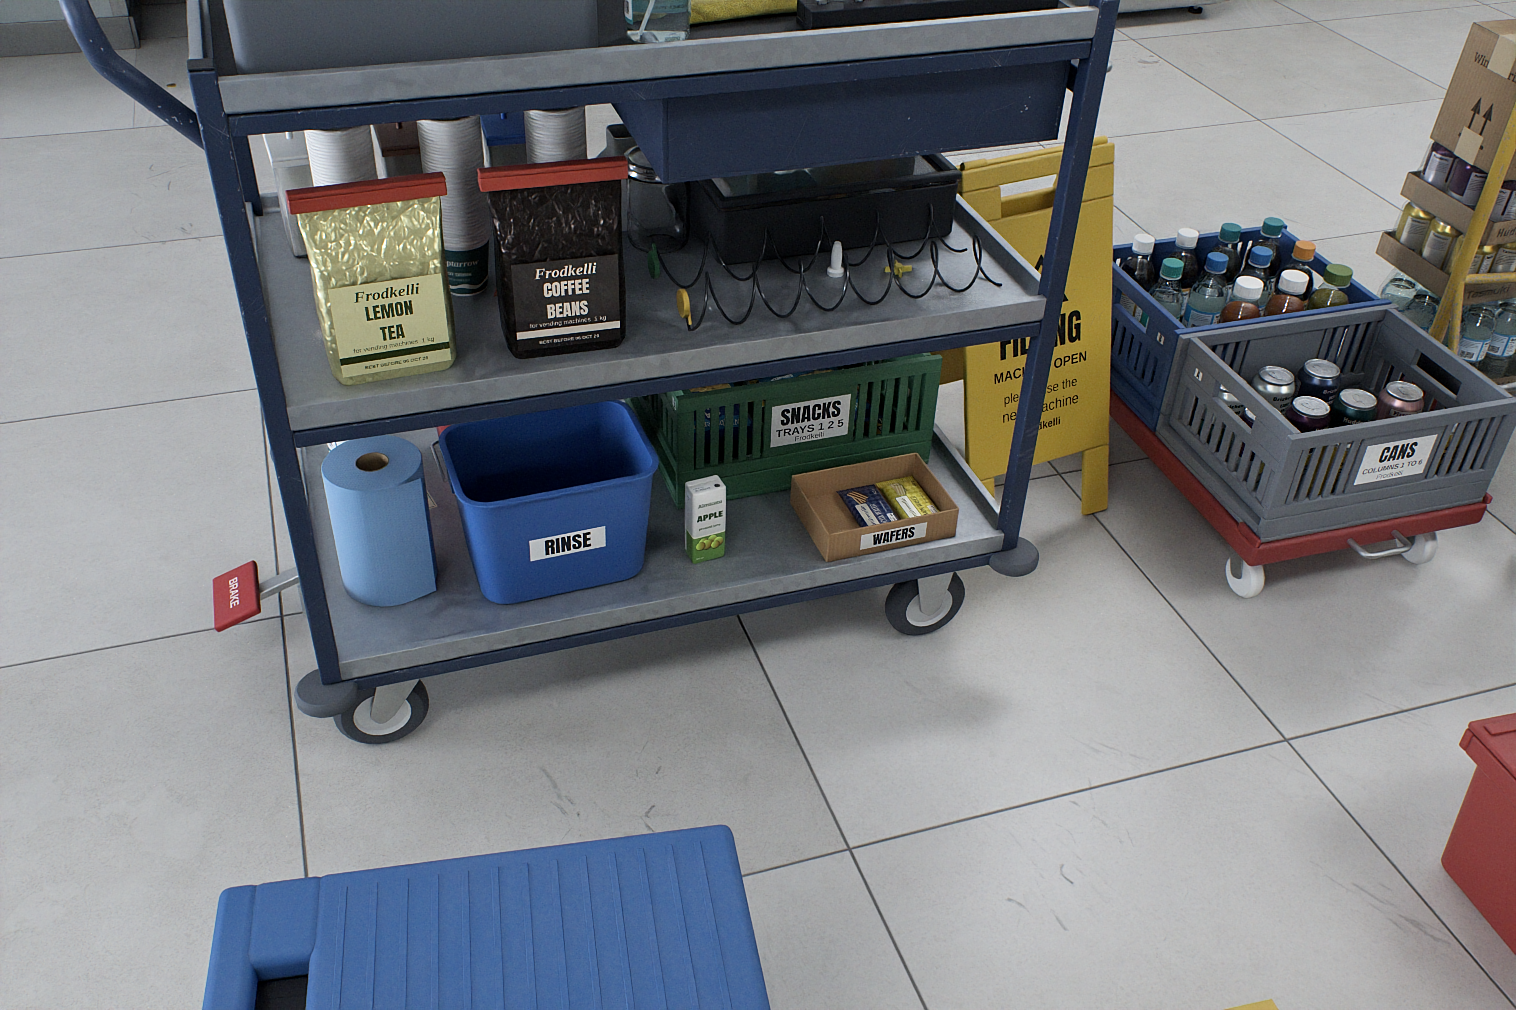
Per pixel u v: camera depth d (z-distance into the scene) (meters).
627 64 1.390
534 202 1.545
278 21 1.300
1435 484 2.127
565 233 1.555
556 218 1.550
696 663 2.053
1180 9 4.551
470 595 1.857
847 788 1.870
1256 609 2.189
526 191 1.538
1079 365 2.248
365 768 1.874
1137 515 2.374
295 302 1.714
